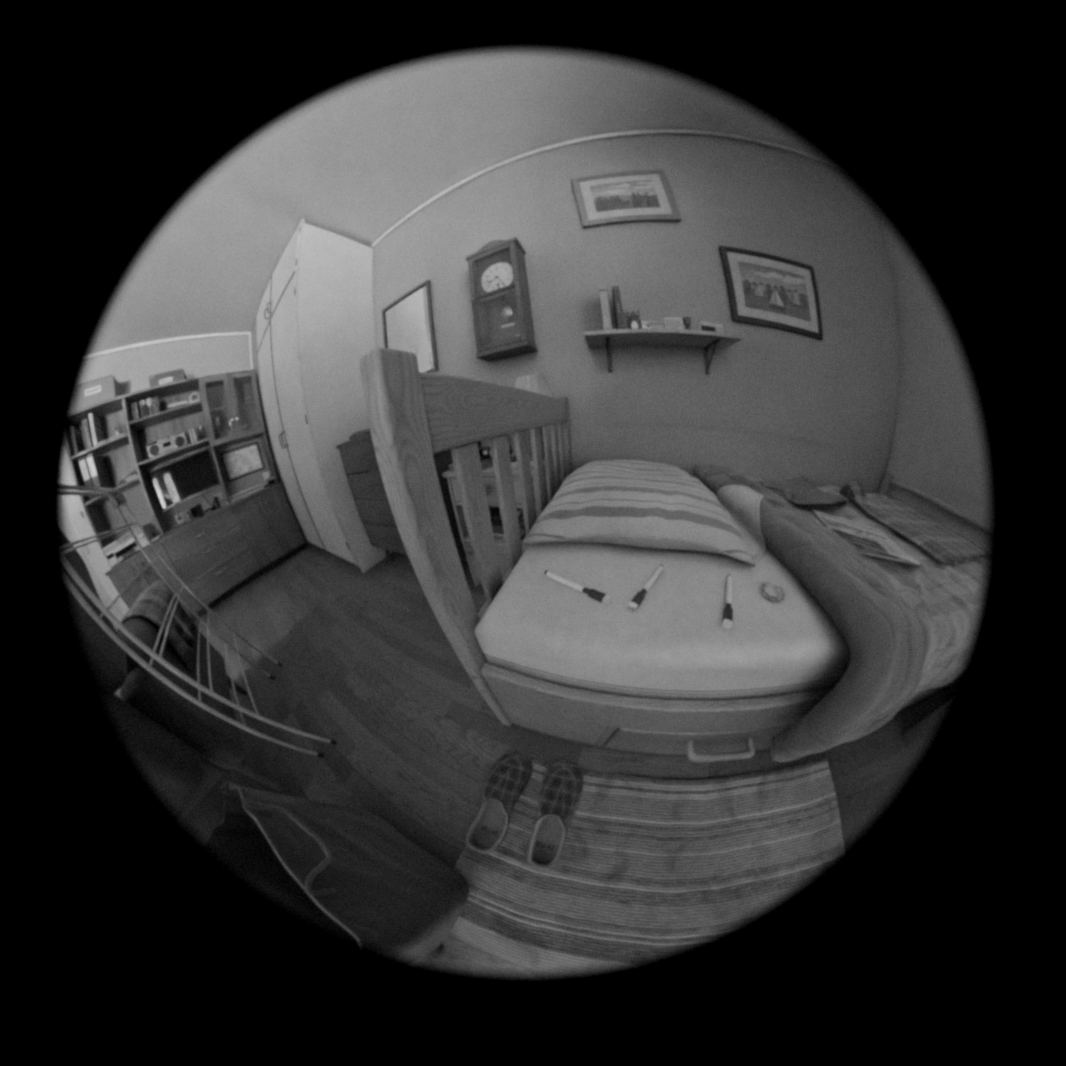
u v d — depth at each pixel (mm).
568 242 592
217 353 655
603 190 379
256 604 897
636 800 246
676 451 871
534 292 765
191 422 617
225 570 890
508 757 375
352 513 1206
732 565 322
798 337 396
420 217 630
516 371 974
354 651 724
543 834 202
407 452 199
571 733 382
